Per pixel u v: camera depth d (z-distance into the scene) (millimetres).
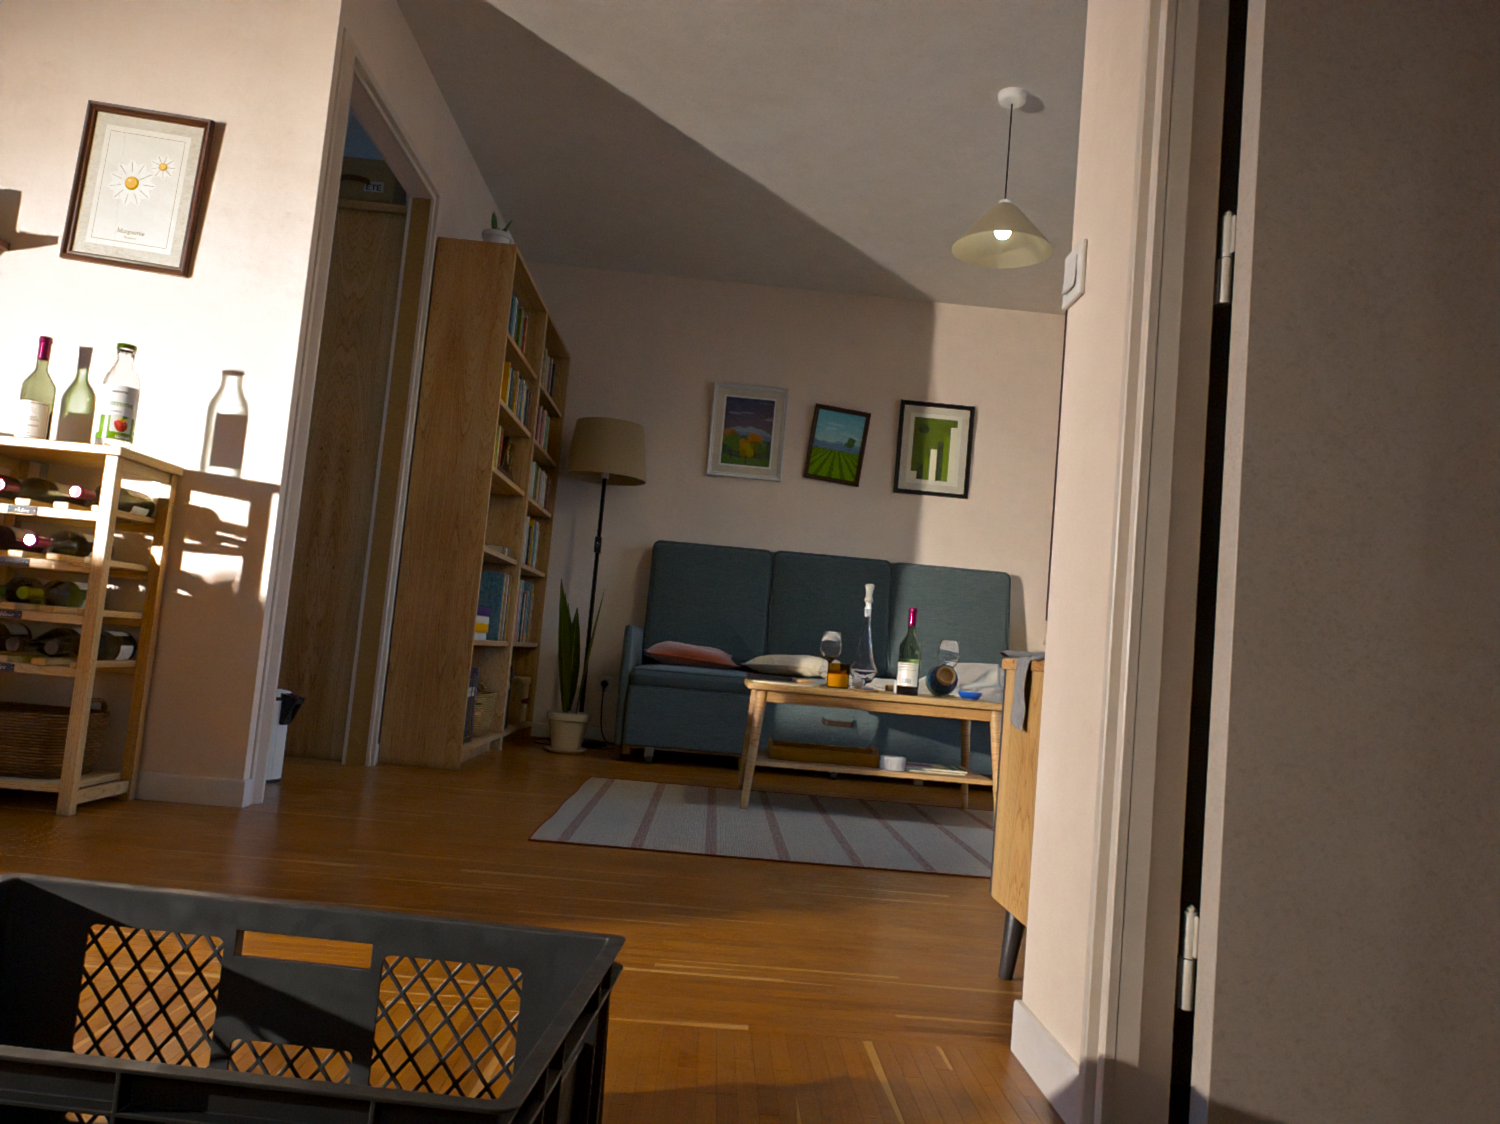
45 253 3003
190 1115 655
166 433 2976
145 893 1058
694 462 5850
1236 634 1199
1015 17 3335
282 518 3007
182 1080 663
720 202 4900
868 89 3827
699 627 5589
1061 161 4230
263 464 2979
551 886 2298
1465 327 1246
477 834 2811
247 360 3000
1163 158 1278
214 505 2965
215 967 1591
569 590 5770
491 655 4867
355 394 4152
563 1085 853
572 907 2134
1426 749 1204
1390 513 1222
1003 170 4348
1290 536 1212
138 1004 1419
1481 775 1207
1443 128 1263
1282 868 1182
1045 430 5938
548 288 5896
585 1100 903
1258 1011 1168
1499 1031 1186
